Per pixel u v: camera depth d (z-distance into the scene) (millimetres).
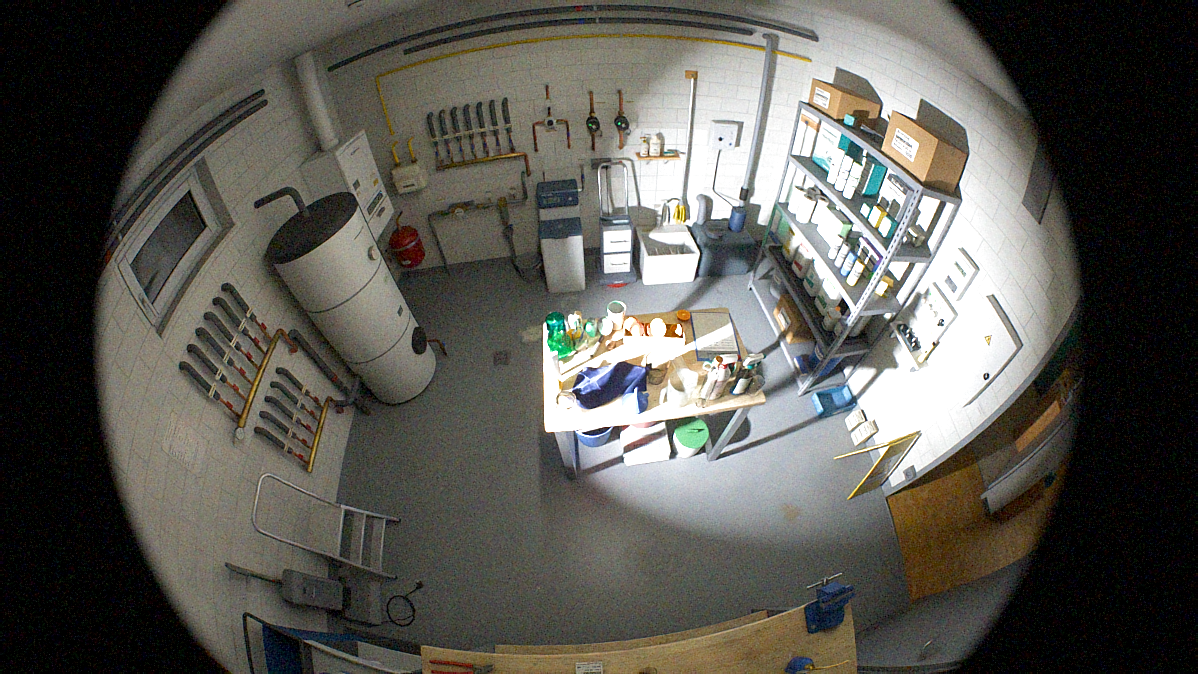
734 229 3094
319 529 1472
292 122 1543
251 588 907
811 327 2230
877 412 2028
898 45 1029
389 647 1308
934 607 895
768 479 2079
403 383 2389
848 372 2378
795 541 1792
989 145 717
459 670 826
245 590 856
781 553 1759
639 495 2093
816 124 2202
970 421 1151
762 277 3293
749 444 2250
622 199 3084
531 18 1802
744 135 2607
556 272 3047
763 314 2985
